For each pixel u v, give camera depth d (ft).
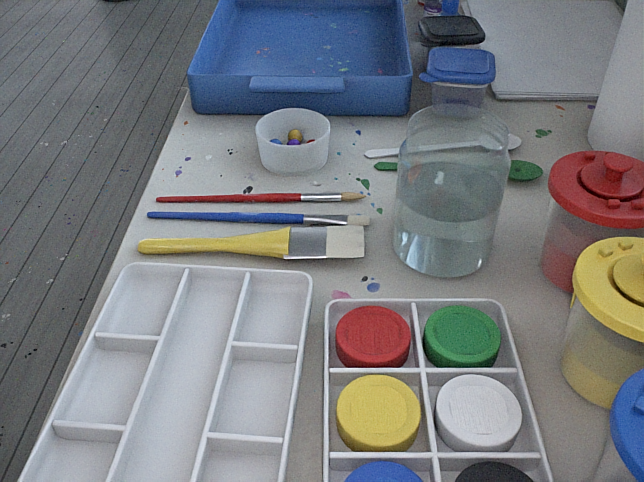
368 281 1.645
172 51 8.644
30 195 6.150
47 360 4.603
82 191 6.191
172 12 9.727
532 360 1.444
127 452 1.240
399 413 1.266
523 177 1.985
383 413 1.267
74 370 1.356
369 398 1.294
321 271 1.676
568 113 2.295
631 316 1.160
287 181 1.991
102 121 7.220
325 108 2.267
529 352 1.461
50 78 8.062
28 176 6.397
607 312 1.169
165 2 10.054
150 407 1.347
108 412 1.339
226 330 1.510
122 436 1.236
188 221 1.843
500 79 2.453
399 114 2.272
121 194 6.146
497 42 2.715
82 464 1.248
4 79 8.055
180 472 1.233
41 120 7.253
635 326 1.142
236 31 2.873
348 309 1.523
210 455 1.260
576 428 1.309
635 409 1.000
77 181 6.321
